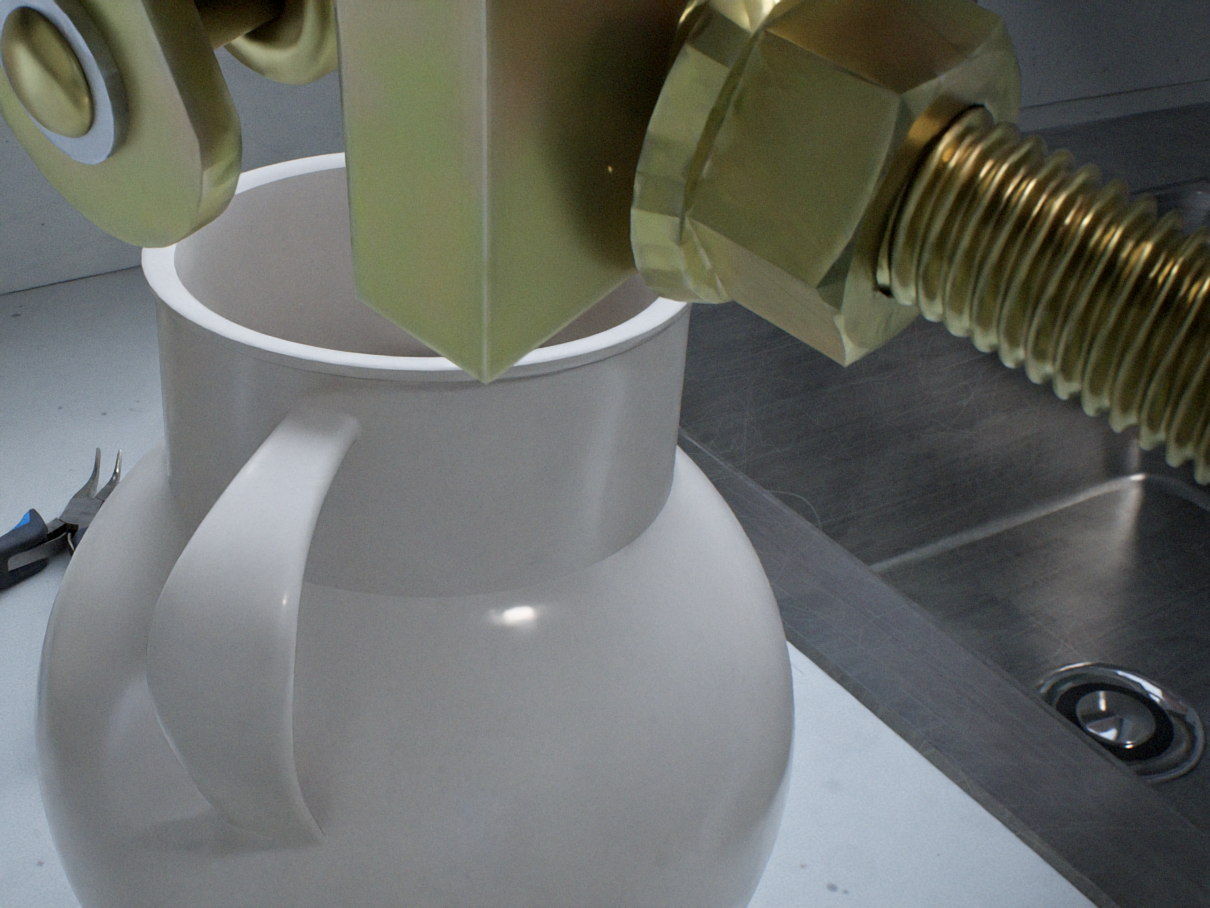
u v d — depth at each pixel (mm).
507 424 229
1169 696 654
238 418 241
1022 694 413
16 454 544
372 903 242
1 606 468
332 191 295
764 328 662
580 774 242
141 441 549
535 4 76
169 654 210
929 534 760
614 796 243
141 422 561
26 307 646
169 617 209
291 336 306
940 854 367
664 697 249
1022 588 732
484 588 243
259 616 205
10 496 521
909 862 365
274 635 205
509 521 238
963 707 409
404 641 242
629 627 249
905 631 439
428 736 240
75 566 290
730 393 667
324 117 680
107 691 264
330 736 242
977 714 407
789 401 684
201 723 214
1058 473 789
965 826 375
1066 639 696
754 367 667
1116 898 345
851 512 729
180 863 254
